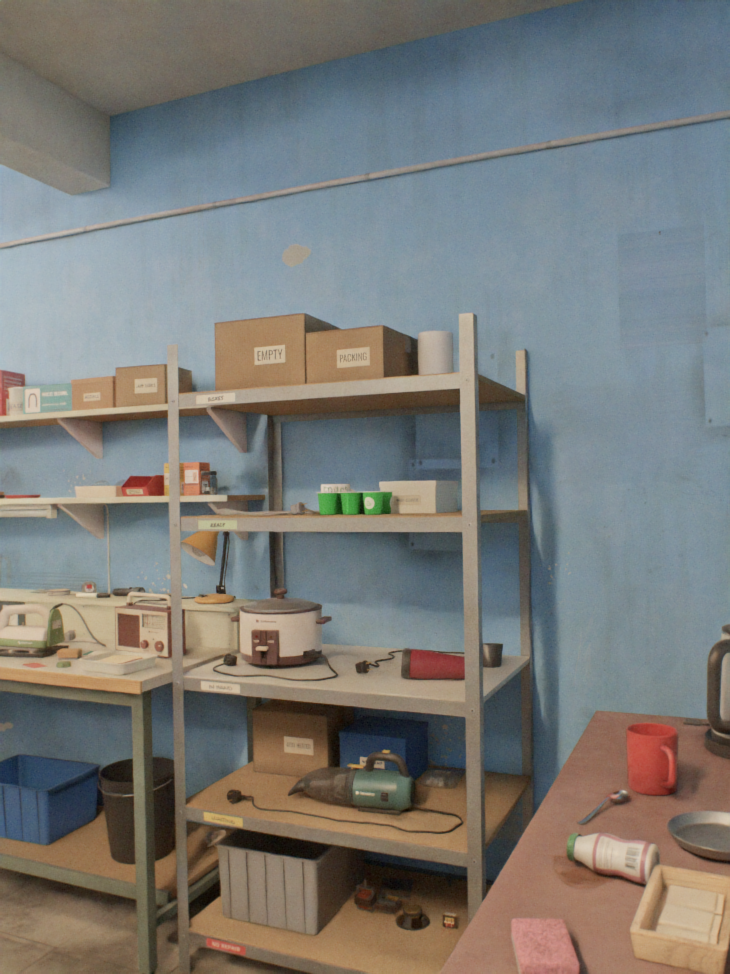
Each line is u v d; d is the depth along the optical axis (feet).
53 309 10.911
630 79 7.988
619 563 8.055
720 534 7.690
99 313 10.602
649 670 7.946
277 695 7.335
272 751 8.568
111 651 8.388
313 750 8.403
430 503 7.620
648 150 7.927
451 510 8.015
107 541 10.560
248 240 9.712
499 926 2.910
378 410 9.024
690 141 7.774
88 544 10.685
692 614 7.790
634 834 3.670
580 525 8.203
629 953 2.715
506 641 8.504
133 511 10.393
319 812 7.515
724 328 7.668
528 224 8.396
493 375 8.549
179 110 10.101
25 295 11.110
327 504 7.507
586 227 8.166
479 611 6.630
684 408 7.812
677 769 4.184
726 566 7.670
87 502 9.645
